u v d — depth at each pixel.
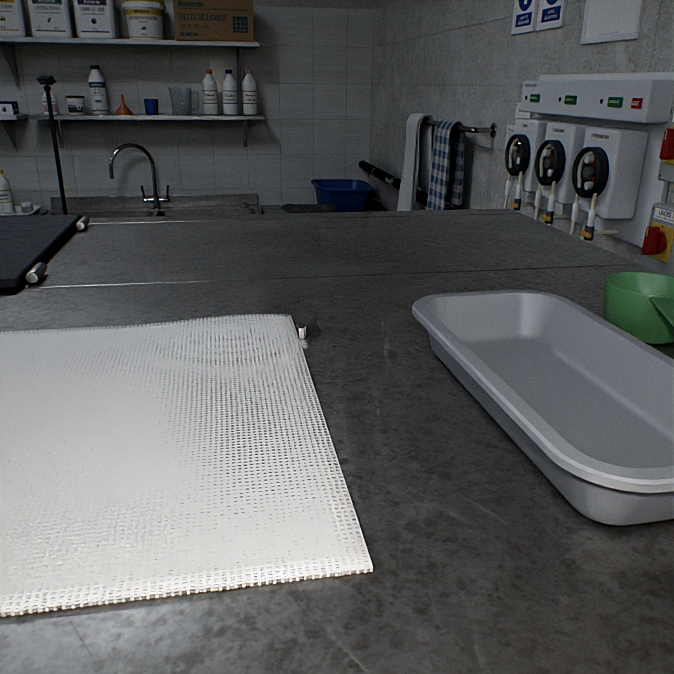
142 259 0.704
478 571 0.257
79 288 0.603
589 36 1.586
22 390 0.403
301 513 0.286
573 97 1.545
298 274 0.655
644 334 0.480
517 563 0.262
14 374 0.421
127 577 0.248
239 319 0.502
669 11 1.311
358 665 0.215
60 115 3.417
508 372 0.429
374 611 0.237
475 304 0.478
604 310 0.507
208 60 3.642
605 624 0.233
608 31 1.509
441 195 2.411
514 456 0.338
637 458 0.331
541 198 1.853
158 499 0.295
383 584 0.250
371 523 0.285
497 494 0.306
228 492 0.300
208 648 0.221
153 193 3.790
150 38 3.328
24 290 0.596
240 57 3.665
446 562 0.262
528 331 0.487
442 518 0.289
